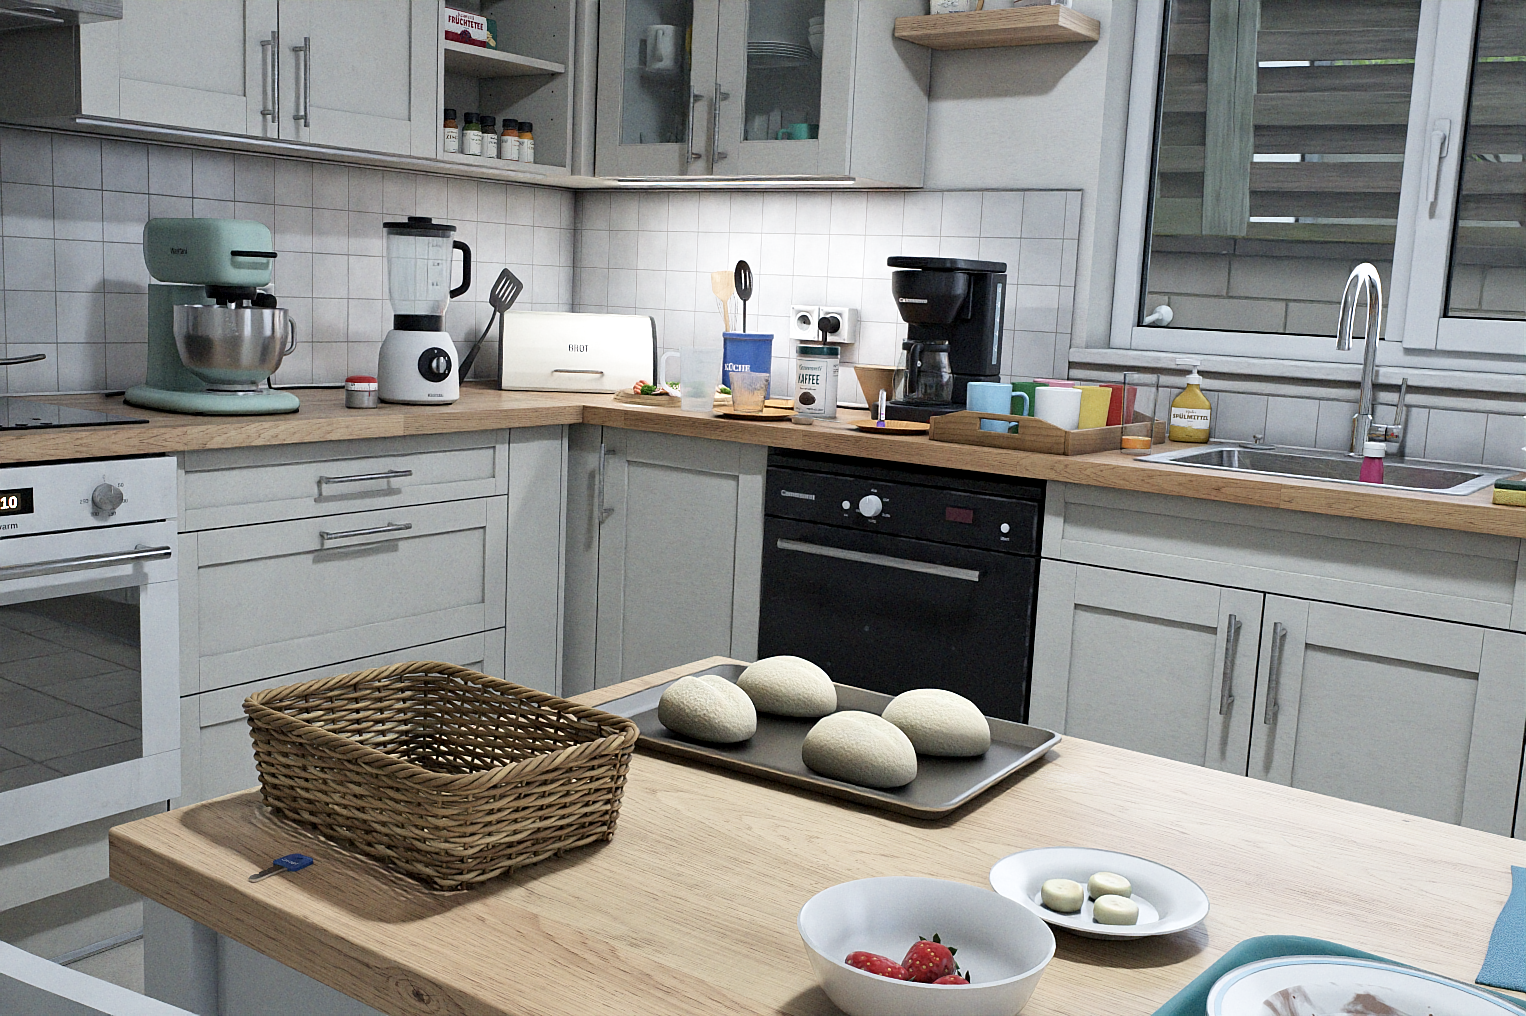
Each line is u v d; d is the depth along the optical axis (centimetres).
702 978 90.7
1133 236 321.4
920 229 337.2
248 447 259.2
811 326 352.5
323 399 305.7
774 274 362.4
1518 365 279.3
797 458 292.7
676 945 95.0
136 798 245.4
